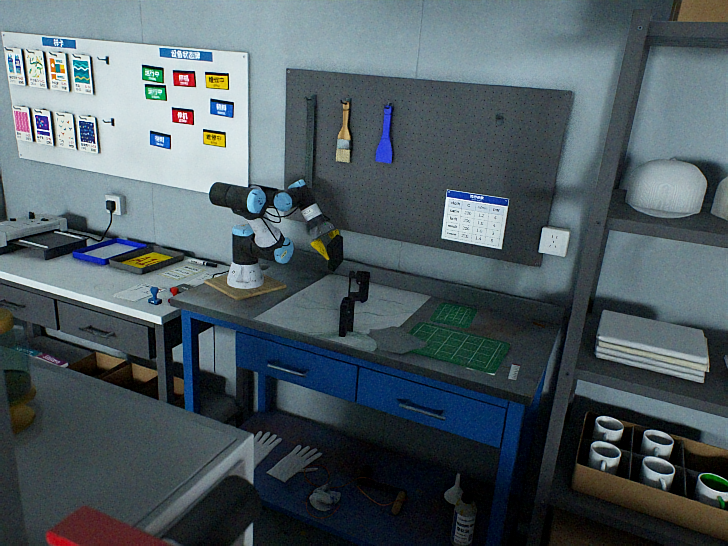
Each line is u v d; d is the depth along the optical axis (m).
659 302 1.899
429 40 1.970
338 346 1.768
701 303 1.850
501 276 2.092
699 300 1.850
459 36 1.927
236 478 0.382
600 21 1.752
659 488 1.664
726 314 1.830
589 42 1.778
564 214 1.944
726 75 1.664
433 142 2.024
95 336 2.265
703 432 1.956
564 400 1.572
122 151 2.647
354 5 2.043
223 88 2.331
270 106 2.290
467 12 1.897
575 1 1.765
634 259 1.894
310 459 2.356
